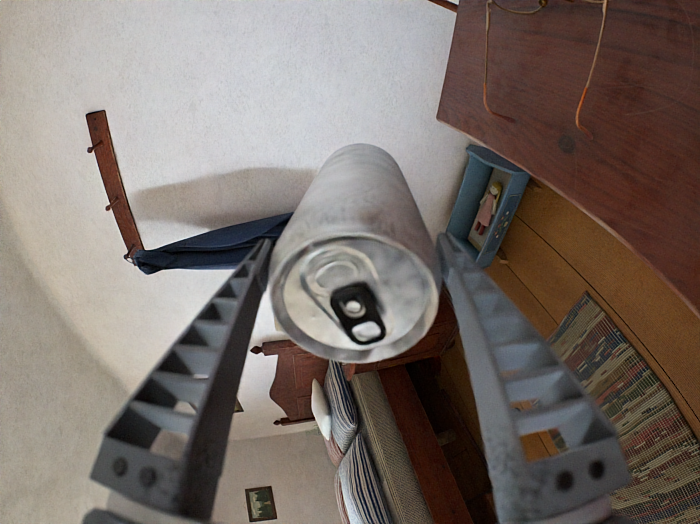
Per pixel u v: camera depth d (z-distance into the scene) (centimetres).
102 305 123.8
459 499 110.0
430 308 9.9
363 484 122.4
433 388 204.5
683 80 8.0
